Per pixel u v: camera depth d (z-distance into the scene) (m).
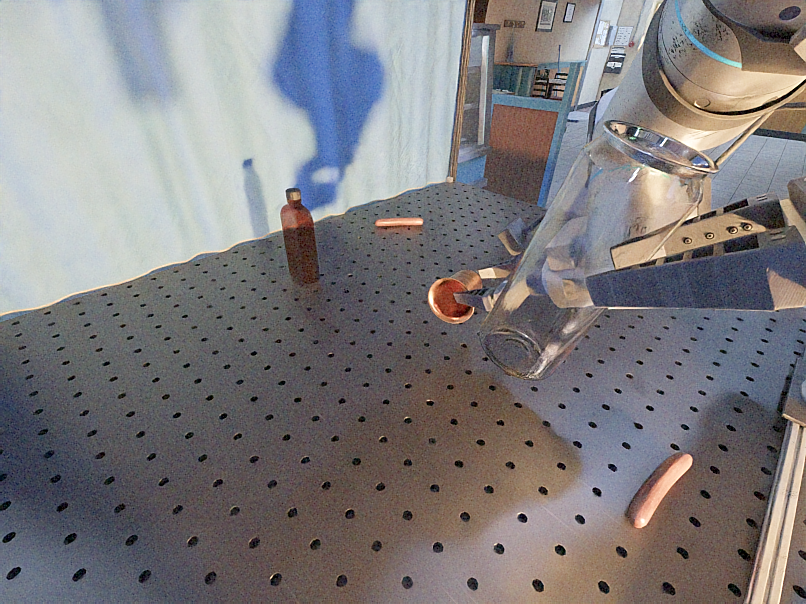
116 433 0.566
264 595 0.407
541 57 6.964
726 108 0.263
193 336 0.747
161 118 0.834
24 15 0.637
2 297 0.777
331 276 0.941
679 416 0.611
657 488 0.488
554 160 3.151
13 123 0.673
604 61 9.110
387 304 0.848
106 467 0.522
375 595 0.409
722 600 0.411
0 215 0.718
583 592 0.415
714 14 0.219
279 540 0.451
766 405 0.633
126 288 0.880
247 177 1.007
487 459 0.543
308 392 0.637
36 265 0.784
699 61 0.243
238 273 0.944
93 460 0.530
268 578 0.420
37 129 0.695
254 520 0.469
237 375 0.665
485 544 0.452
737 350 0.745
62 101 0.709
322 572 0.425
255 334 0.756
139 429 0.572
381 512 0.480
